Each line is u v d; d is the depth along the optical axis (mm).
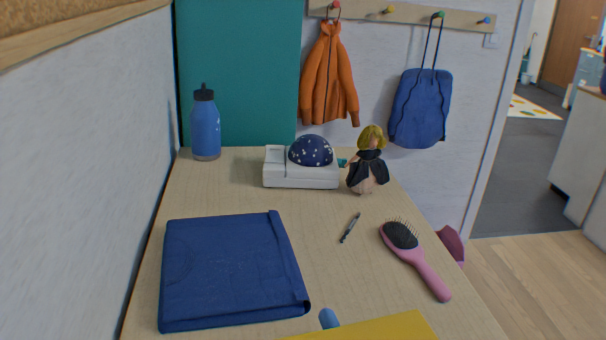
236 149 896
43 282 273
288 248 535
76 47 338
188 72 872
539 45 5964
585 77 4533
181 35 830
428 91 1502
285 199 711
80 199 355
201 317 437
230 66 881
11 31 210
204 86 771
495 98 1647
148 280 499
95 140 397
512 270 1848
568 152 2489
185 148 884
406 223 664
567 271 1845
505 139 3594
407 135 1569
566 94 4973
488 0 1429
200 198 694
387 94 1567
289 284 473
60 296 300
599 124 2055
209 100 780
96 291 385
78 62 345
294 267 499
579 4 4992
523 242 2071
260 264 498
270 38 864
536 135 3795
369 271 547
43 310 269
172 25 839
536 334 1470
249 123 955
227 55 868
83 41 354
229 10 820
